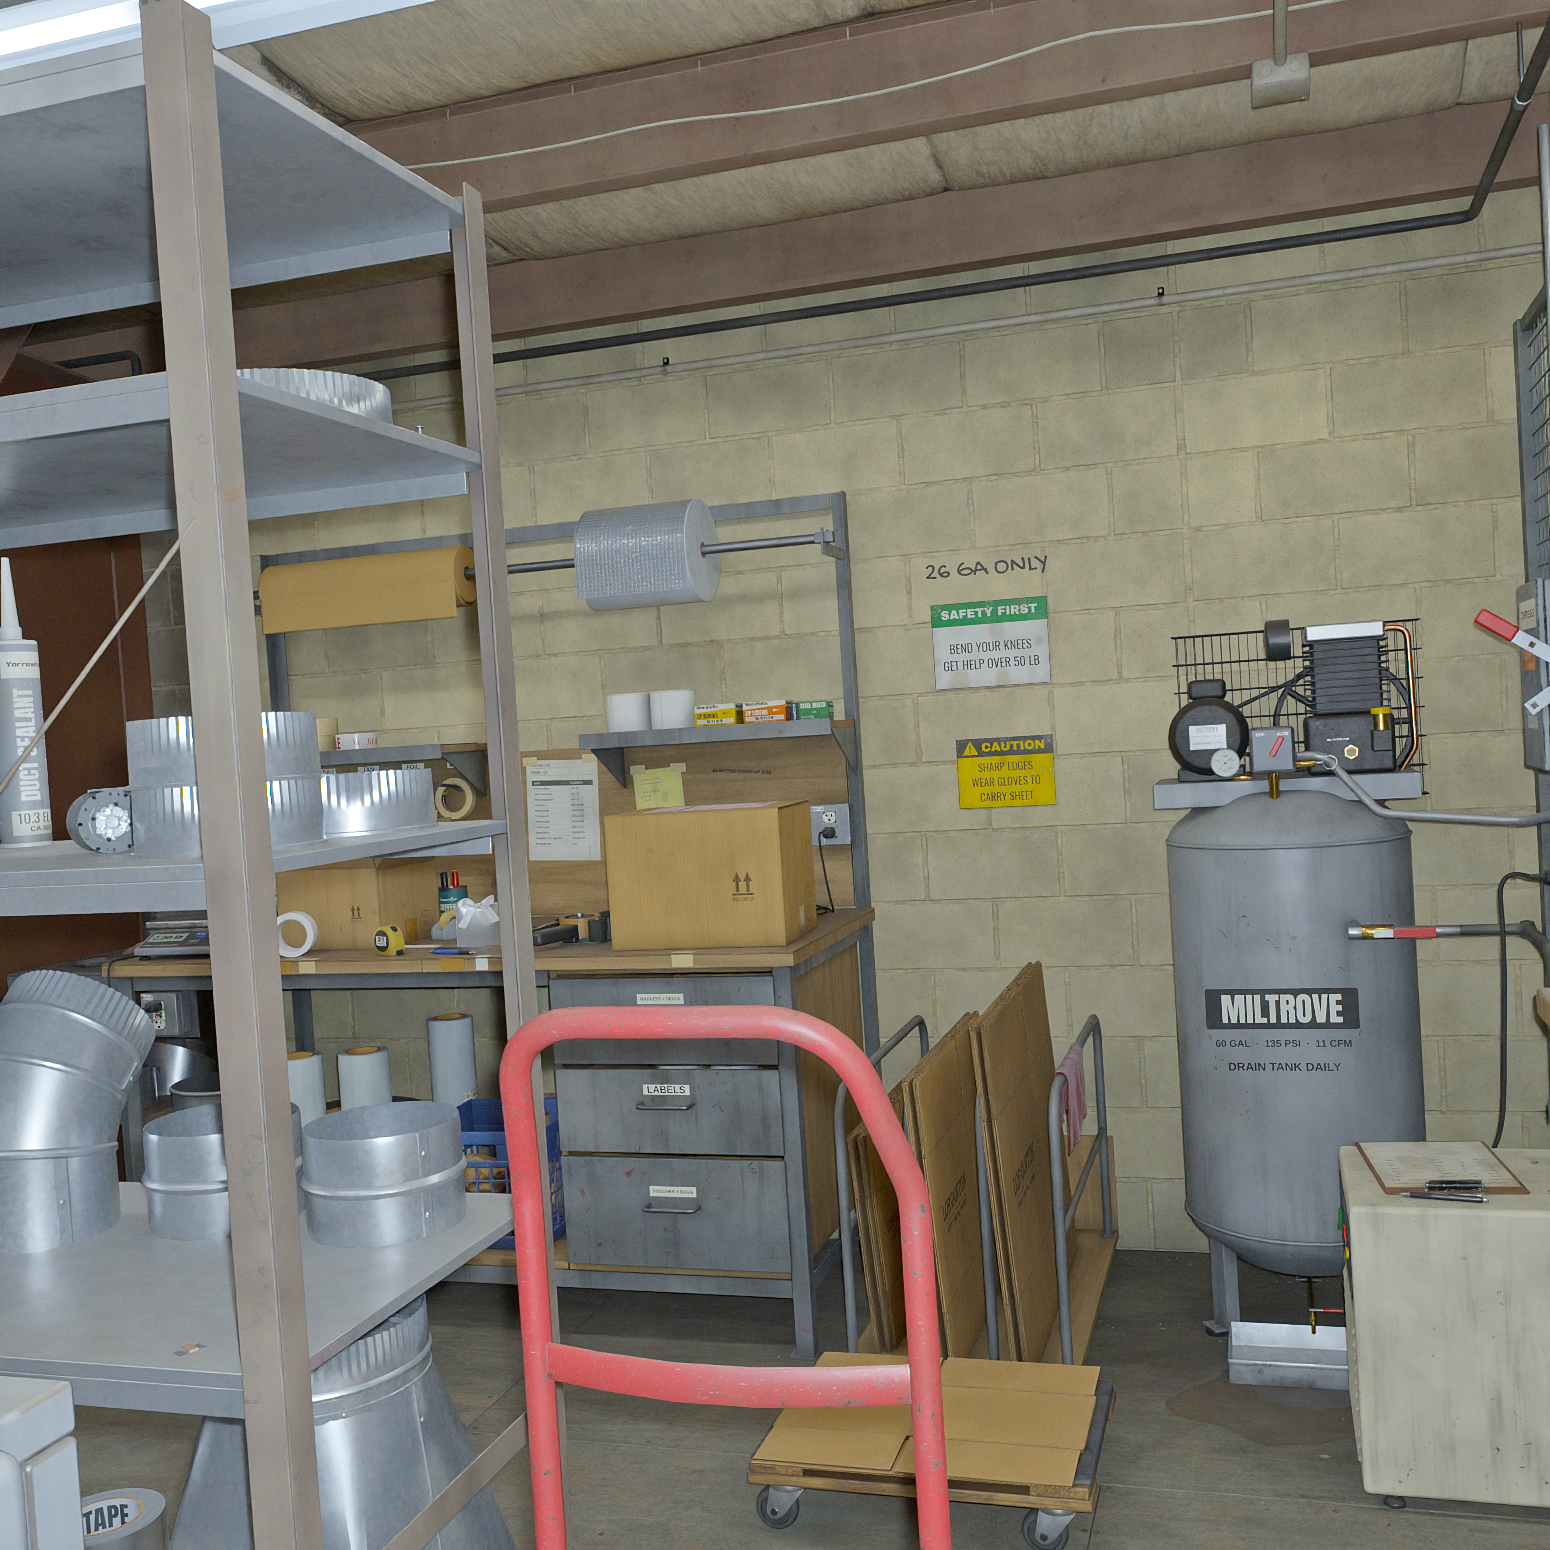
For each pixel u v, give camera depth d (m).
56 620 4.487
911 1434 2.664
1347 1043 3.159
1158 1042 3.885
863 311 4.017
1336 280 3.655
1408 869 3.250
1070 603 3.898
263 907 1.141
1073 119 3.424
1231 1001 3.202
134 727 1.252
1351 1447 2.827
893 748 4.049
